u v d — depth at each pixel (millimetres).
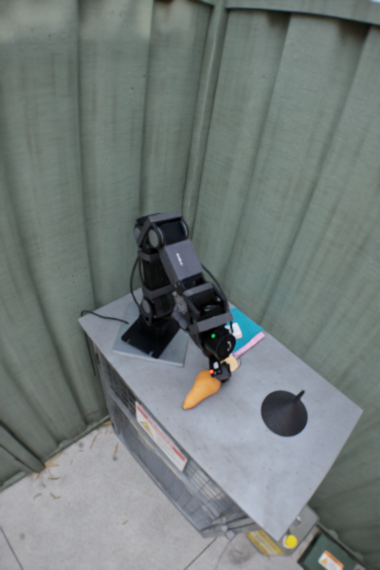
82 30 468
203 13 591
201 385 721
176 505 1294
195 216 1043
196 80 723
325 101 573
